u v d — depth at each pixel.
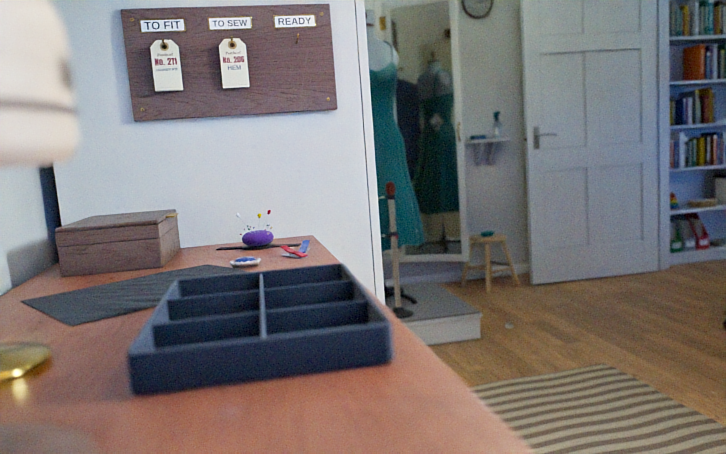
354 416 0.383
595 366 2.739
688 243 4.669
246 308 0.623
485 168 4.588
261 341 0.448
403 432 0.357
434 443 0.342
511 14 4.484
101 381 0.477
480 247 4.657
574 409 2.335
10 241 0.979
